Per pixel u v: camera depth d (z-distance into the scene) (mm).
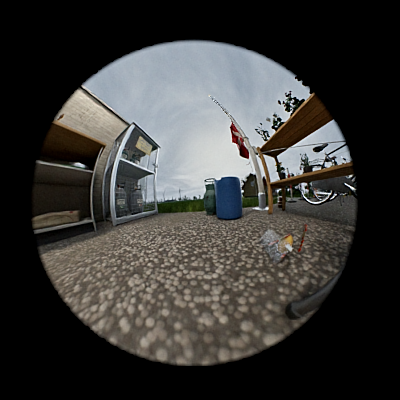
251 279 66
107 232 260
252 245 193
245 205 1203
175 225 588
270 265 69
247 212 747
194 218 796
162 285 83
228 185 574
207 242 302
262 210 675
